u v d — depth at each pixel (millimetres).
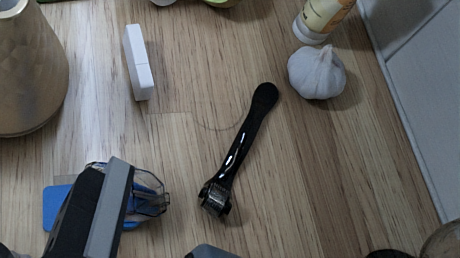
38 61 456
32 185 510
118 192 158
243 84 578
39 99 481
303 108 570
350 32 620
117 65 576
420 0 547
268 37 608
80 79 565
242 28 610
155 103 559
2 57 434
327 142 555
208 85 574
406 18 567
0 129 492
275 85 580
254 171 534
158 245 495
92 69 571
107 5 610
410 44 562
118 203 155
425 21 543
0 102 467
